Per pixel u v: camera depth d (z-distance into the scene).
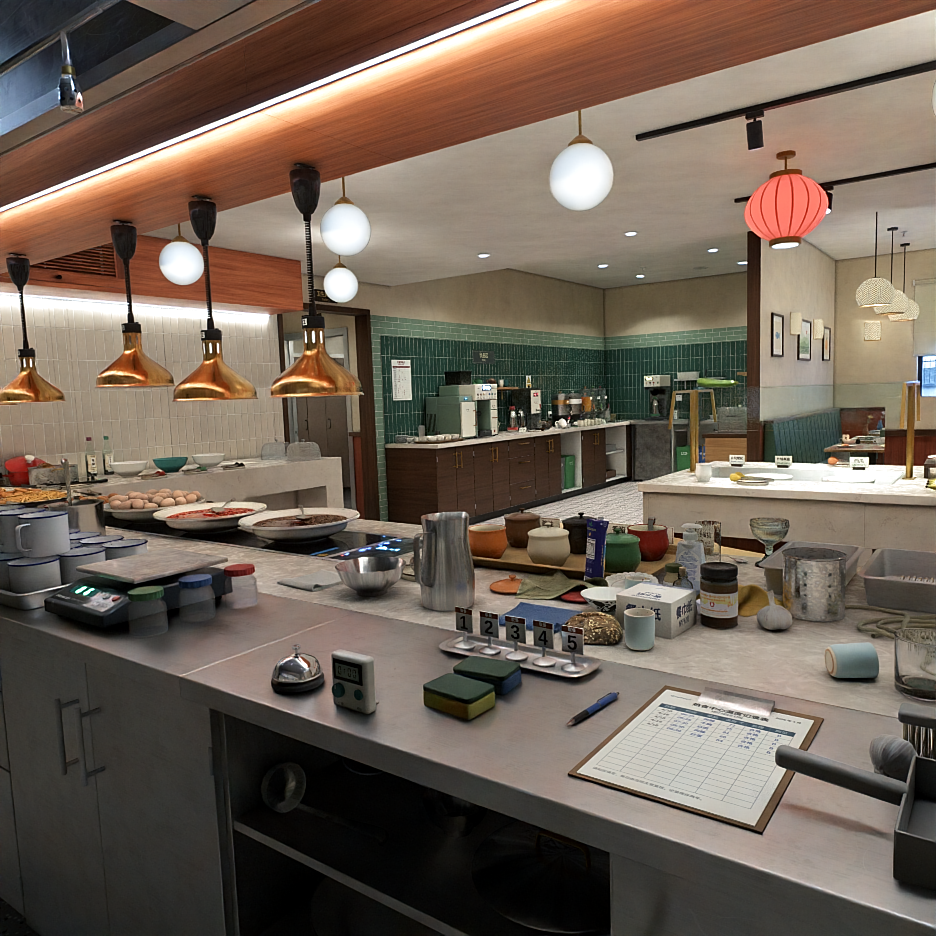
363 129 2.060
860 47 2.555
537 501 8.978
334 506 5.999
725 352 10.609
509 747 0.983
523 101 1.902
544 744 0.988
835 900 0.679
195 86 1.995
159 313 5.573
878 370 9.517
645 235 5.556
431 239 5.433
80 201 2.677
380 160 2.334
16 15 1.662
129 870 1.492
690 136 3.400
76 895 1.647
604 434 10.277
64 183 2.455
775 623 1.394
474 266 6.636
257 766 1.341
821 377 9.206
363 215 3.481
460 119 2.011
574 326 10.875
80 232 3.147
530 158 3.638
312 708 1.129
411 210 4.569
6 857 1.861
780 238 3.682
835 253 9.163
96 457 5.222
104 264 4.790
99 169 2.324
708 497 3.528
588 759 0.937
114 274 4.831
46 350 4.929
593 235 5.491
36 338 4.875
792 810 0.815
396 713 1.101
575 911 1.019
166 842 1.396
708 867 0.748
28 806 1.750
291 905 1.417
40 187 2.533
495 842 1.183
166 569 1.668
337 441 10.247
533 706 1.108
